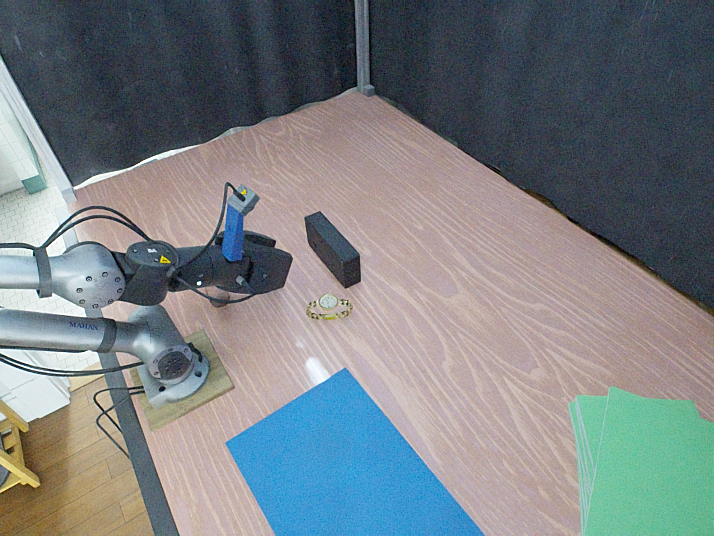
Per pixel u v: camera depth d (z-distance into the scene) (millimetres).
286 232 1079
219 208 1152
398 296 932
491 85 1091
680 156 812
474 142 1219
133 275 623
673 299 892
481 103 1140
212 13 1188
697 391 760
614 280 933
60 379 1793
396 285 952
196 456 728
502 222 1067
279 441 736
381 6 1319
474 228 1058
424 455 713
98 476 1592
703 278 860
